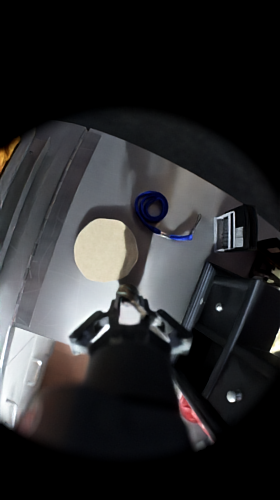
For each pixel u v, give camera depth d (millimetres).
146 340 154
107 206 277
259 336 213
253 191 1261
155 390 90
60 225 269
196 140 1144
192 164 1166
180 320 320
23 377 547
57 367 1222
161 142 1115
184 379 262
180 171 285
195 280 314
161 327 205
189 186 290
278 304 212
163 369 110
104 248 275
